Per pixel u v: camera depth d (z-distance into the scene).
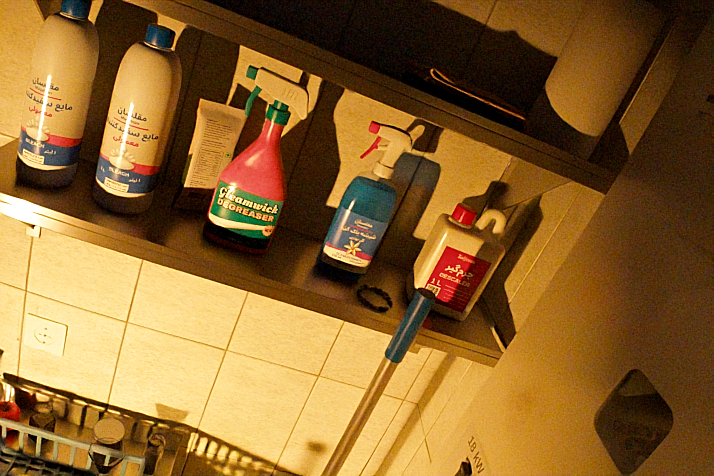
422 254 0.852
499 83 0.825
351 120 0.840
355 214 0.774
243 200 0.740
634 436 0.408
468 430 0.544
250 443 1.151
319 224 0.920
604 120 0.703
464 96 0.661
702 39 0.391
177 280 0.957
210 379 1.064
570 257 0.476
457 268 0.811
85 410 1.075
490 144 0.648
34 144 0.684
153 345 1.020
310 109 0.828
